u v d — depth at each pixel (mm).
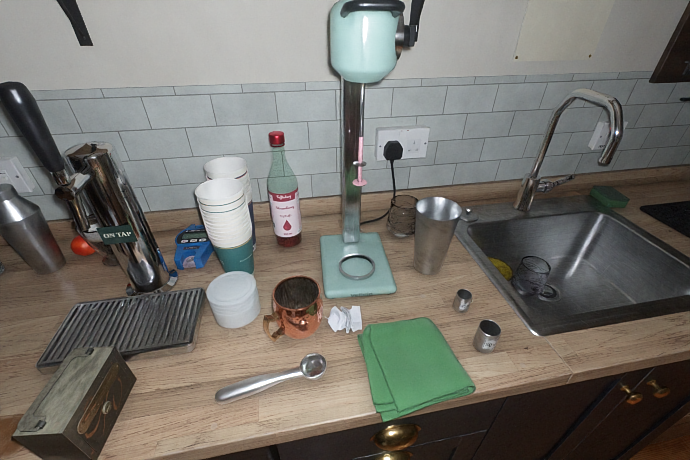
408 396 522
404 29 482
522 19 805
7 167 747
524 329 661
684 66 937
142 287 711
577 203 1069
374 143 911
